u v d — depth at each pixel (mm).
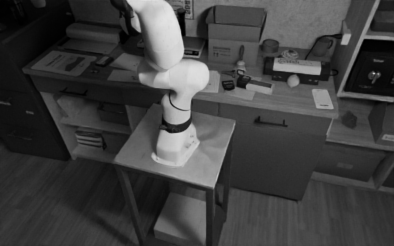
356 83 1581
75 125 2049
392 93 1578
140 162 1146
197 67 963
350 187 2108
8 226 1920
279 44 1911
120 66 1729
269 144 1667
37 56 1851
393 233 1868
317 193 2070
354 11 1551
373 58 1474
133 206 1375
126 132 1971
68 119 2071
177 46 833
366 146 1823
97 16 2099
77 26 1941
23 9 1769
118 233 1864
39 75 1716
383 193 2070
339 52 1698
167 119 1103
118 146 2155
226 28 1587
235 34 1607
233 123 1309
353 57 1452
